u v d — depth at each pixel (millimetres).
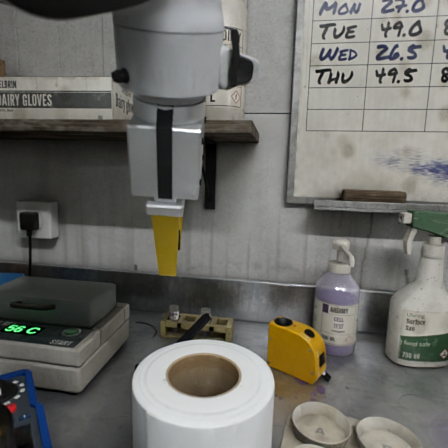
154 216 337
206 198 730
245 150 709
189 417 311
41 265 811
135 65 257
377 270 699
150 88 262
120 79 262
